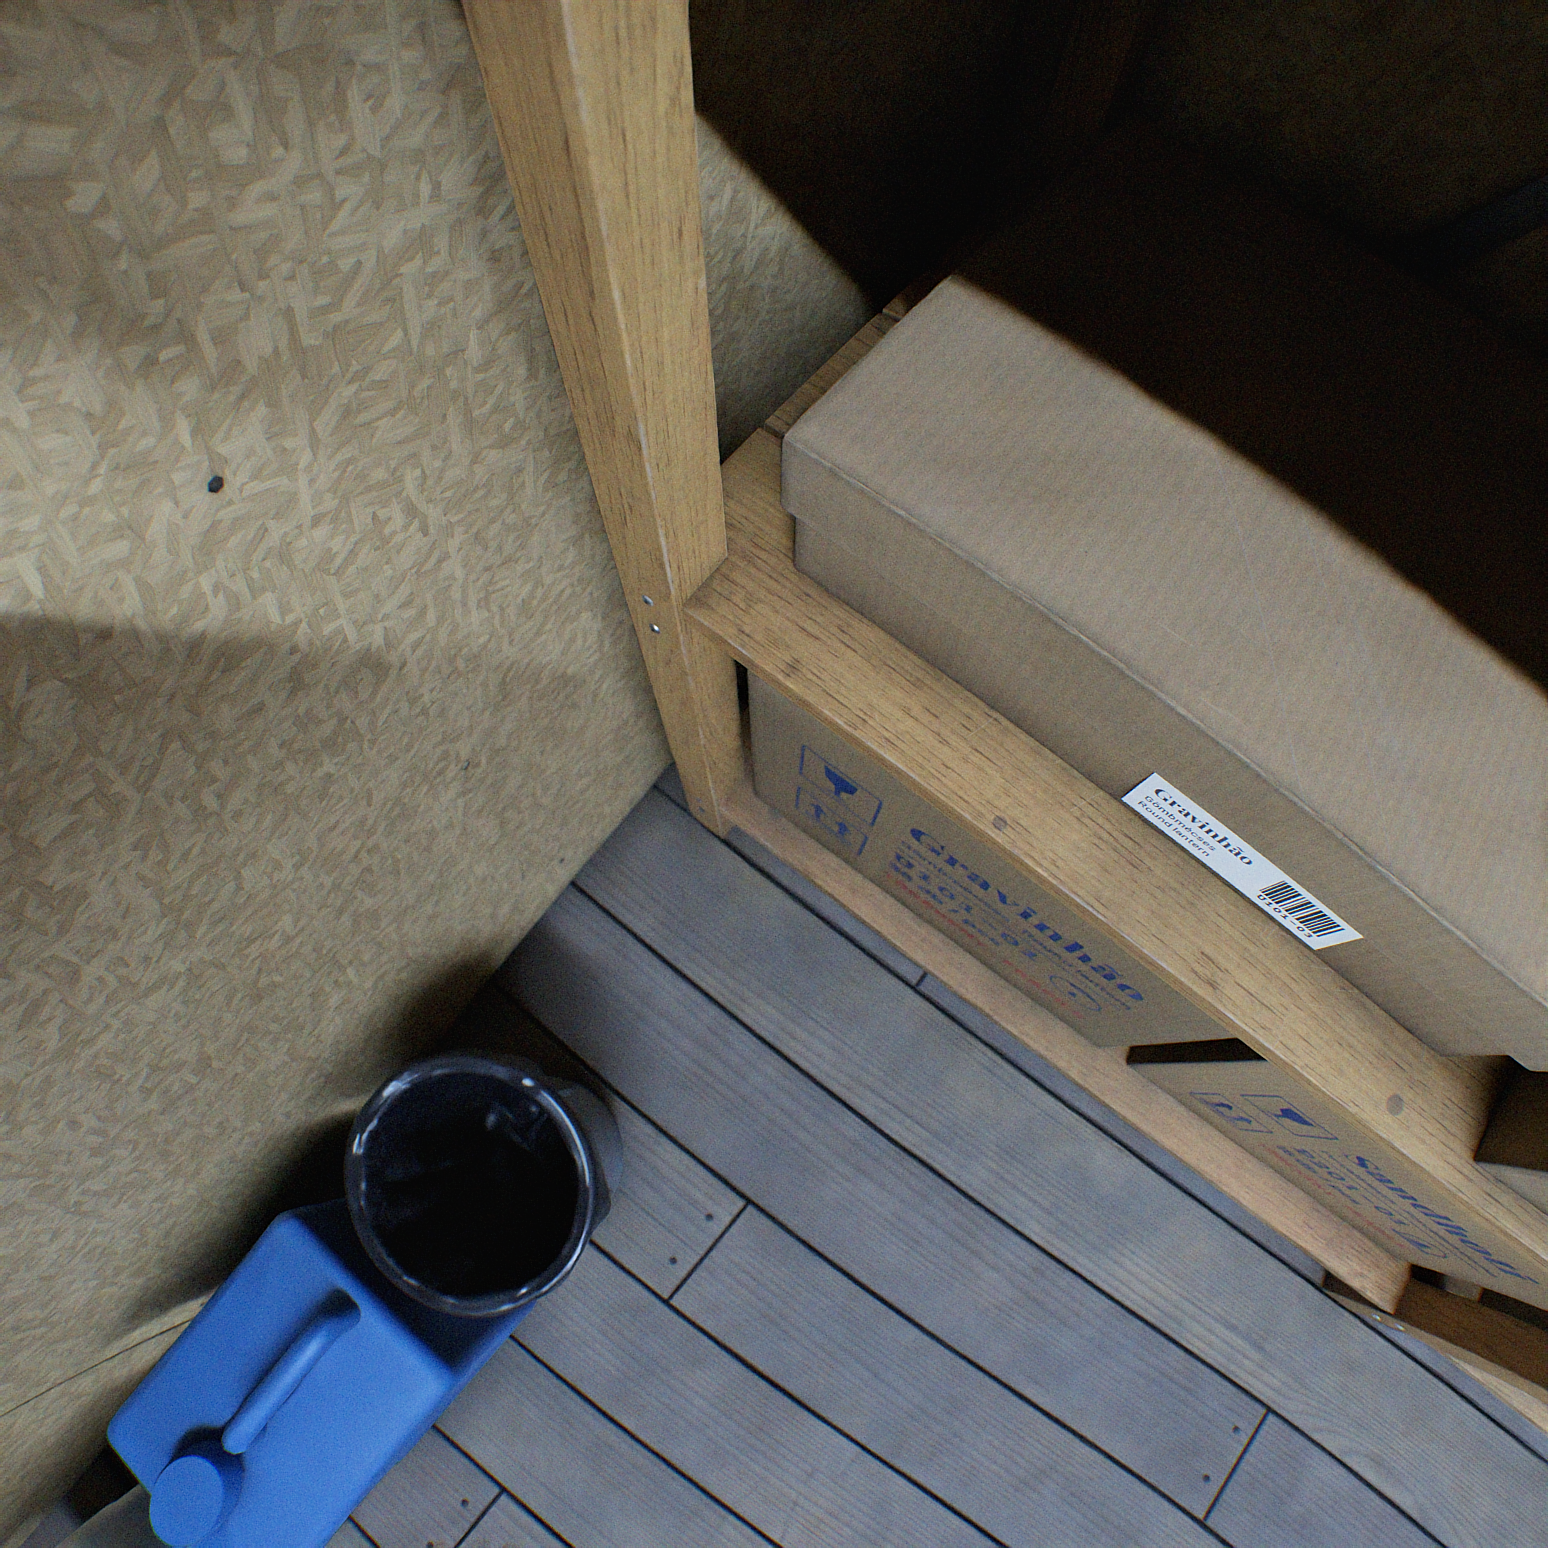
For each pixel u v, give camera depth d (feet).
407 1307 1.991
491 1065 2.106
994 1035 2.997
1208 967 1.393
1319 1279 2.698
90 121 0.611
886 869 2.515
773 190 1.511
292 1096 2.175
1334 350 1.336
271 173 0.761
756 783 2.694
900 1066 2.967
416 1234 2.159
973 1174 2.852
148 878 1.244
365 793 1.676
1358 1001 1.370
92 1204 1.582
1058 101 1.762
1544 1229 1.241
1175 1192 2.816
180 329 0.789
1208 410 1.281
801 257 1.757
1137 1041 2.262
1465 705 1.133
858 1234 2.791
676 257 0.927
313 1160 2.580
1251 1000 1.375
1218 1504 2.471
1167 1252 2.751
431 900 2.235
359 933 1.994
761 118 1.335
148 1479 1.744
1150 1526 2.455
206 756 1.220
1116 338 1.321
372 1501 2.466
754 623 1.578
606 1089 2.939
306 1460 1.764
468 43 0.836
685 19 0.683
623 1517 2.475
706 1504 2.493
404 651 1.514
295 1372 1.713
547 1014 3.013
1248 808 1.177
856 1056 2.978
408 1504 2.467
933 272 1.851
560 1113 2.085
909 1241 2.783
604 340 0.982
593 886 3.153
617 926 3.110
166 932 1.354
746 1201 2.832
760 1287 2.736
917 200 1.994
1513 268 1.517
